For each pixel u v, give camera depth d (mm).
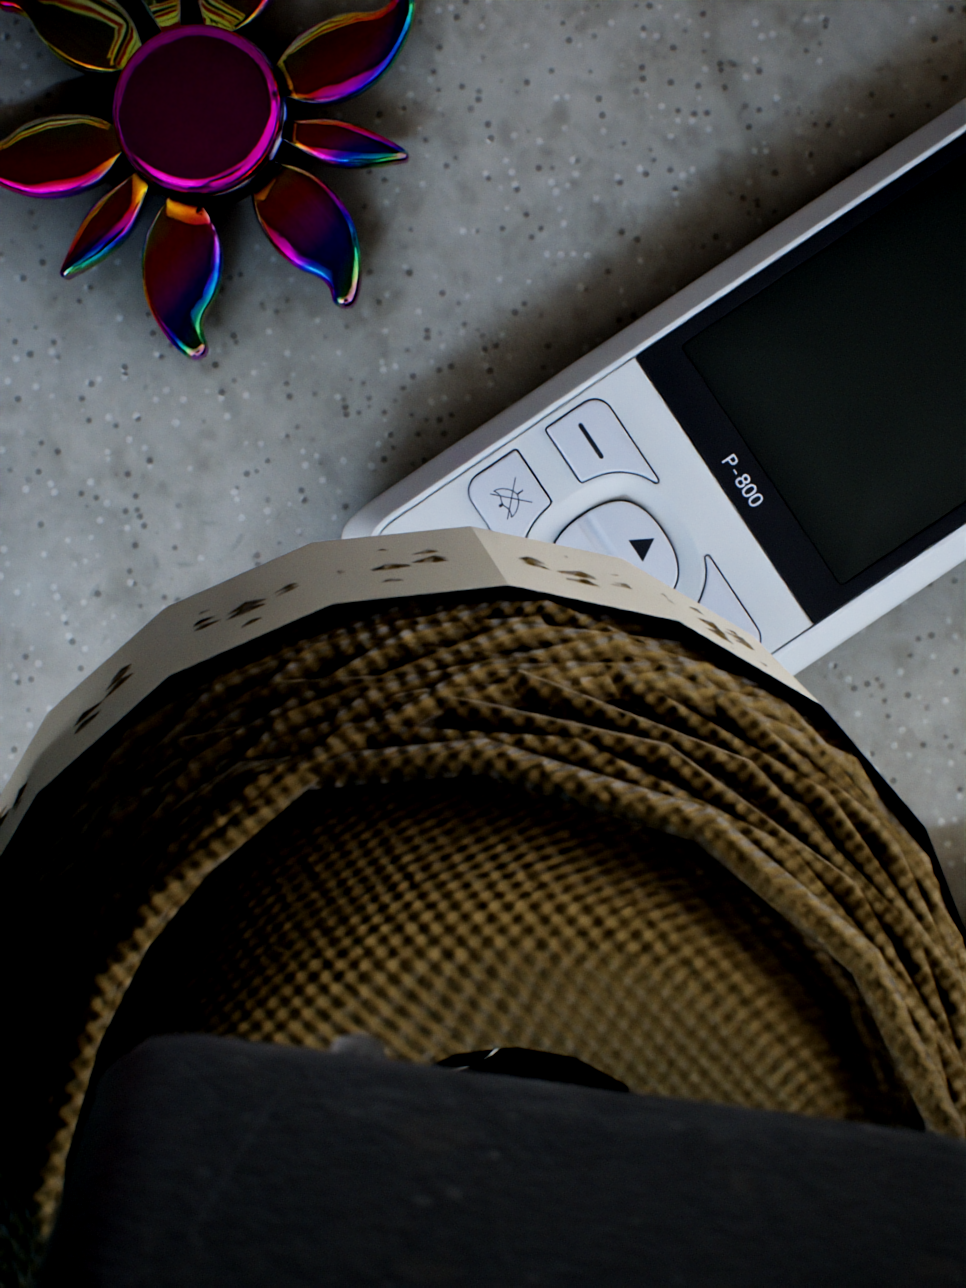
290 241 415
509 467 394
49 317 425
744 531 395
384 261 424
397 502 397
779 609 395
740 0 423
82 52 414
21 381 425
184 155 409
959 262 394
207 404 425
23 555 426
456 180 424
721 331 394
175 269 415
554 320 424
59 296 425
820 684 425
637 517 394
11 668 427
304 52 414
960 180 393
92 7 414
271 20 424
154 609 426
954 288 394
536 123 424
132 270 425
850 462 395
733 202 424
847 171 423
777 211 424
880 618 425
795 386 394
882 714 426
